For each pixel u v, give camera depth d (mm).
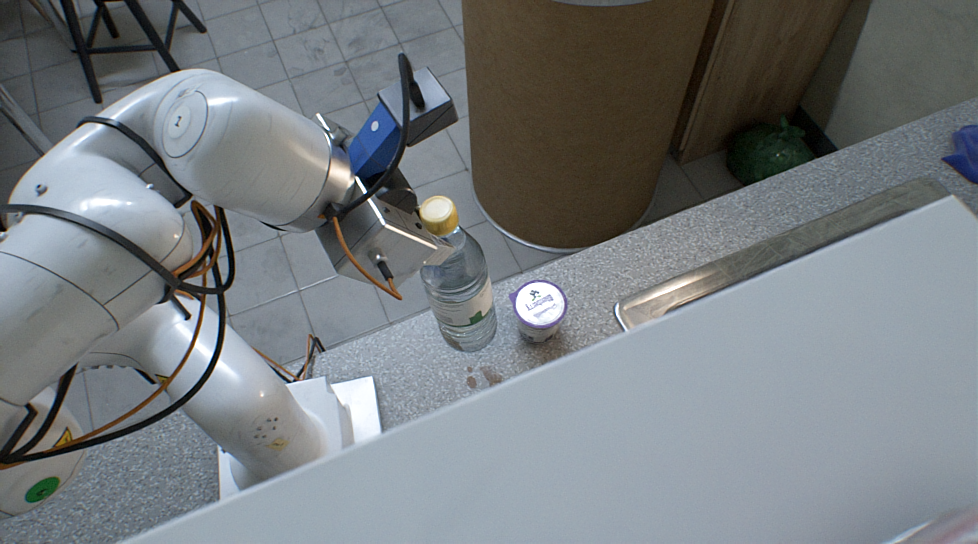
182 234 422
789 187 1061
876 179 1064
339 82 2415
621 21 1353
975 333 184
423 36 2512
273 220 480
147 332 634
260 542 163
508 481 168
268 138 434
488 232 2115
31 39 2544
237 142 422
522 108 1613
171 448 890
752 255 1003
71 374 449
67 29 2432
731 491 166
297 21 2561
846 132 2066
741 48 1839
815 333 185
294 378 897
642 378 180
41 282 383
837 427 173
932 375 179
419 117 493
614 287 986
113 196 405
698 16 1453
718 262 997
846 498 165
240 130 422
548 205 1888
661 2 1337
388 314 1992
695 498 165
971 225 199
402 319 1983
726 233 1024
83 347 409
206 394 611
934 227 199
